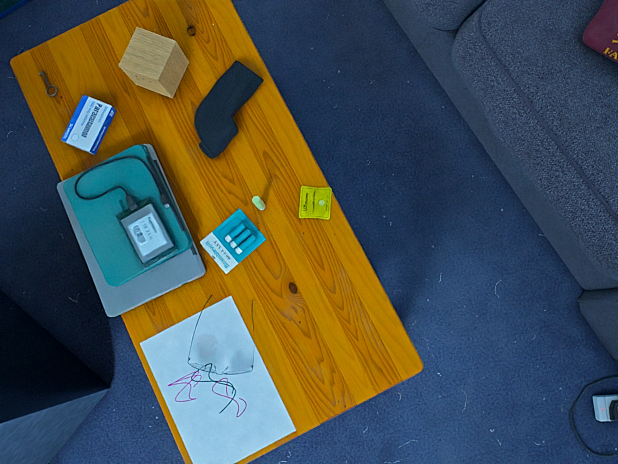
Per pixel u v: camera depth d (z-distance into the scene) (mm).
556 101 1072
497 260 1440
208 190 1111
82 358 1462
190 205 1108
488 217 1459
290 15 1585
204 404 1044
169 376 1056
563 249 1342
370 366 1038
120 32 1178
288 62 1562
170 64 1081
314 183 1101
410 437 1383
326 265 1073
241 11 1596
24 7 1638
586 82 1060
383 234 1468
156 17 1179
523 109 1108
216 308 1072
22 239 1524
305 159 1110
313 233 1084
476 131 1429
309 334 1054
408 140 1506
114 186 1082
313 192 1093
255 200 1033
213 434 1034
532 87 1090
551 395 1379
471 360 1404
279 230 1089
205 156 1123
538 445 1363
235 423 1035
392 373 1033
